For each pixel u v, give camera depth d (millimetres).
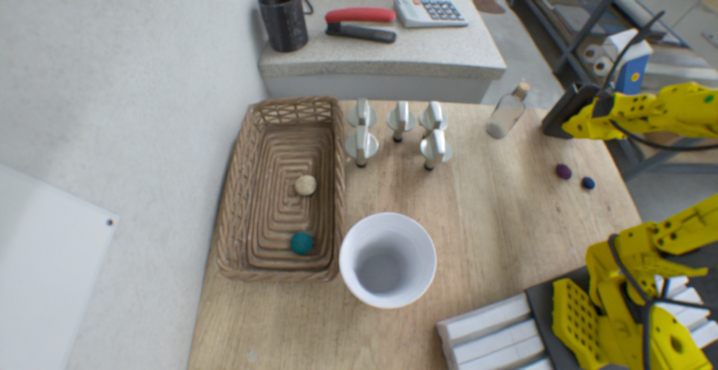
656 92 1199
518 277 288
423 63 455
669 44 1567
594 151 374
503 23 2087
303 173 366
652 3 955
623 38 228
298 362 255
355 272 262
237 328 272
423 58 457
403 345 261
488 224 324
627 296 177
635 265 171
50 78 128
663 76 1225
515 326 230
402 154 380
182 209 268
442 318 272
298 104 381
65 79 137
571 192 340
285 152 388
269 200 348
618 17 1744
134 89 195
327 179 358
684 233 132
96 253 159
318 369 251
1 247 104
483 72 461
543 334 218
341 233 273
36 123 122
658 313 159
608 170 355
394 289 275
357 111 347
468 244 313
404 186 355
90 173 158
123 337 177
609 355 186
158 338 215
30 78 118
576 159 367
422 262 223
